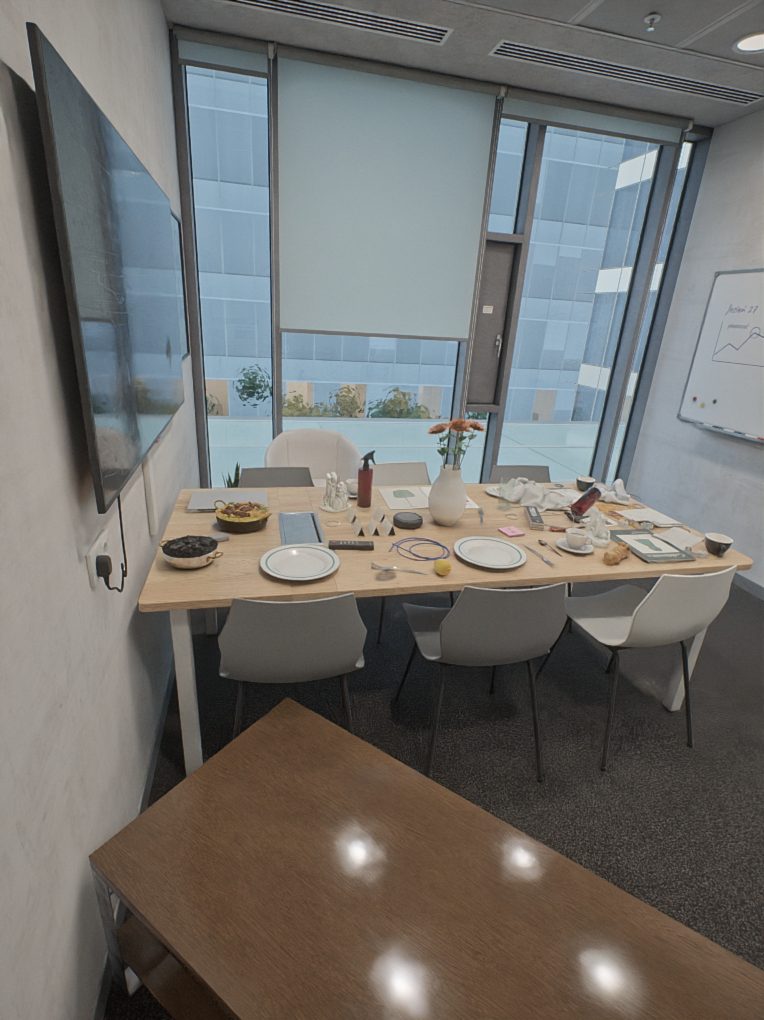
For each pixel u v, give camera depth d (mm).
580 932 987
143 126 1939
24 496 857
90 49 1296
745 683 2431
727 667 2540
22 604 838
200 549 1633
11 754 788
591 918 1011
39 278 943
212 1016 1053
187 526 1944
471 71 2900
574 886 1067
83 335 983
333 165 3012
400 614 2814
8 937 763
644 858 1593
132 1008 1182
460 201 3241
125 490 1520
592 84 2963
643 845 1633
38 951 861
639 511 2399
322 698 2167
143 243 1564
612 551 1848
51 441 977
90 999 1103
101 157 1138
